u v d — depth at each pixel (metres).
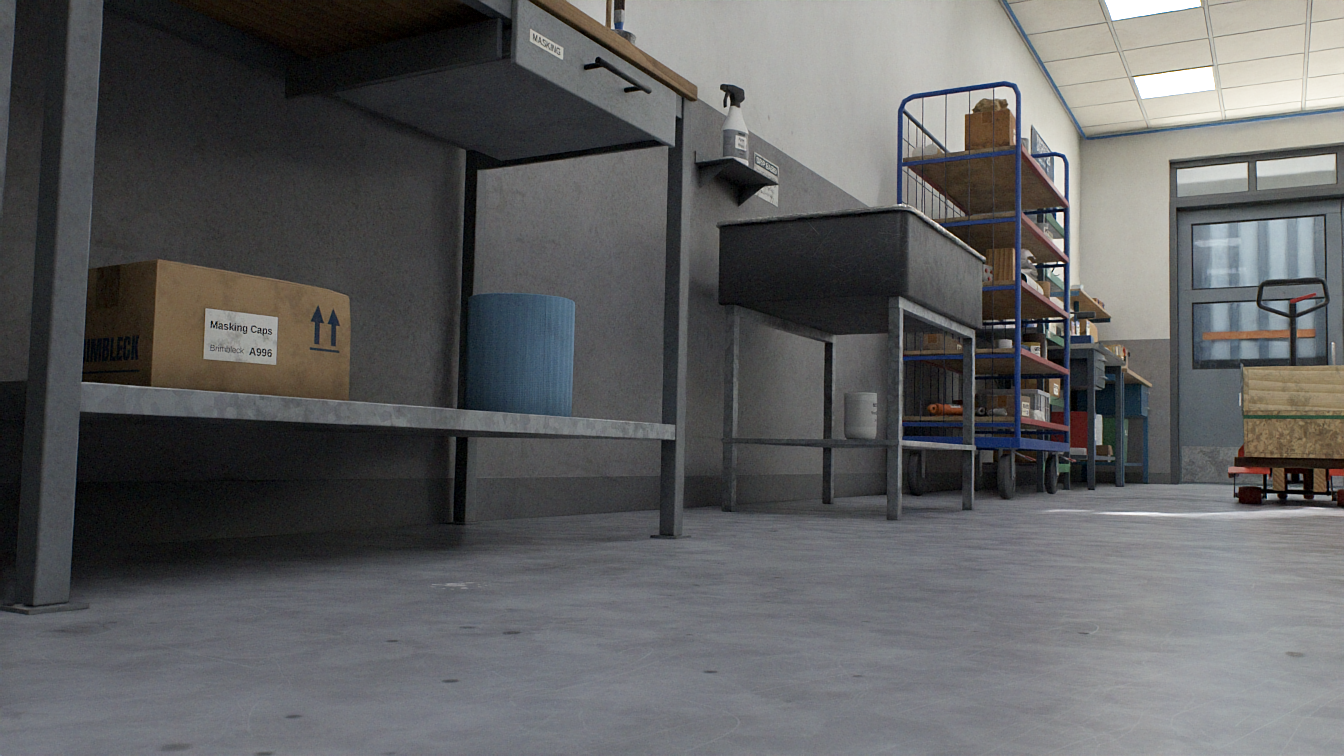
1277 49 7.910
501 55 1.697
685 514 2.967
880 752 0.601
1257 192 9.475
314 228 2.066
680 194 2.145
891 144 5.165
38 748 0.571
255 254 1.946
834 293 3.013
